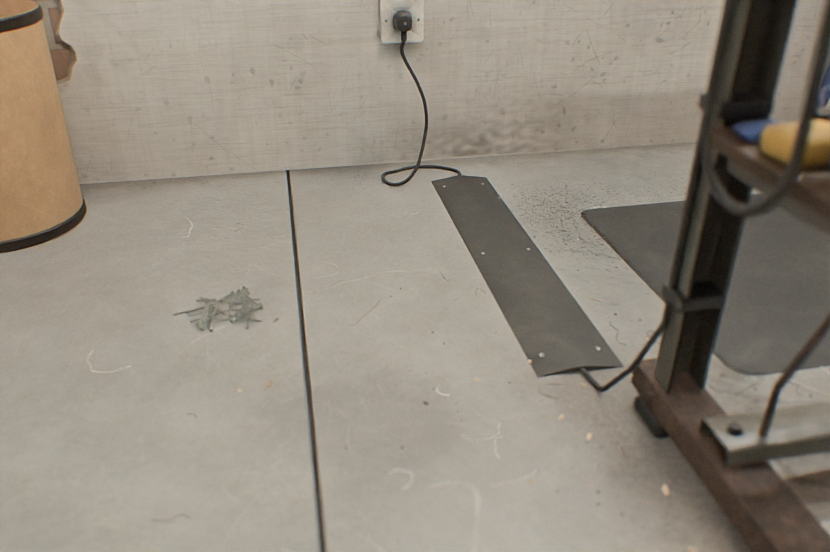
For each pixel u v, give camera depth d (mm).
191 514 717
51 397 876
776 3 624
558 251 1204
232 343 974
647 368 837
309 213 1338
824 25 459
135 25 1342
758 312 1032
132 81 1388
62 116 1242
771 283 1103
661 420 799
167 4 1334
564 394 878
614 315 1032
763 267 1147
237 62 1406
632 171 1517
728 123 681
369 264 1166
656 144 1661
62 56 1358
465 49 1475
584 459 782
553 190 1429
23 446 802
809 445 704
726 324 1005
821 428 714
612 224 1286
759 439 701
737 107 637
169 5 1336
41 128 1177
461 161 1571
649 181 1469
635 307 1051
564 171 1518
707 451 718
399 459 783
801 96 1670
